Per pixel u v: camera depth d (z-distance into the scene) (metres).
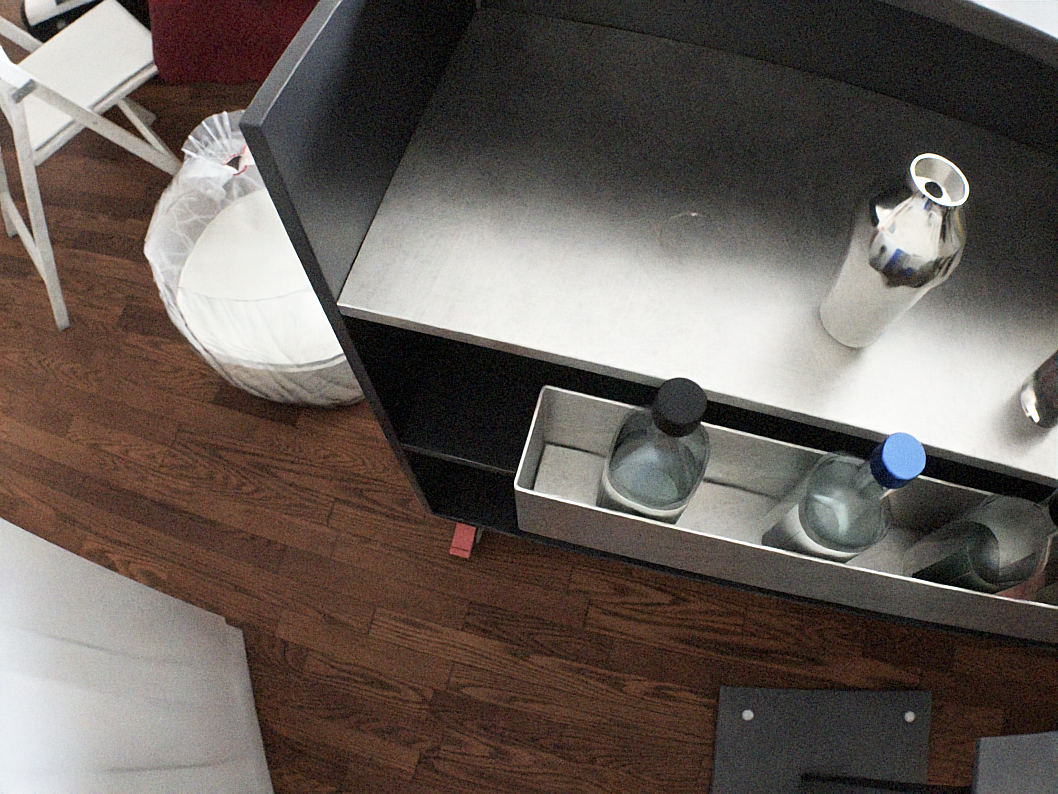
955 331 0.625
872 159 0.704
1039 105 0.665
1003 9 0.456
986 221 0.675
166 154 1.589
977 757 0.560
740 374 0.611
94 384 1.532
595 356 0.619
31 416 1.503
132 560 1.376
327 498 1.426
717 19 0.730
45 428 1.491
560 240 0.664
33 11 1.575
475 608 1.341
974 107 0.709
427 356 0.988
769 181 0.690
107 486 1.437
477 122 0.723
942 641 1.285
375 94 0.603
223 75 1.331
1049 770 0.542
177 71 1.324
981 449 0.580
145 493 1.431
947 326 0.627
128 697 0.823
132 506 1.420
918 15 0.634
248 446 1.470
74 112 1.232
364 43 0.551
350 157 0.592
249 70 1.309
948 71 0.681
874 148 0.710
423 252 0.662
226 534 1.398
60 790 0.605
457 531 1.288
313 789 1.209
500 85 0.744
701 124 0.720
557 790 1.210
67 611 0.743
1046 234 0.671
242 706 1.204
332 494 1.429
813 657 1.289
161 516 1.412
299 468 1.450
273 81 0.458
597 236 0.666
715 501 0.771
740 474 0.739
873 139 0.716
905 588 0.622
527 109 0.729
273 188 0.503
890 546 0.745
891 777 1.178
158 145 1.602
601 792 1.207
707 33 0.751
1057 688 1.226
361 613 1.339
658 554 0.714
